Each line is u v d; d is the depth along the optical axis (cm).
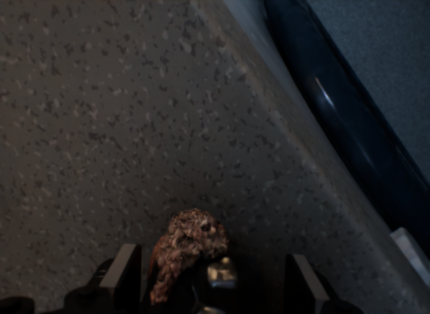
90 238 18.1
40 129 16.5
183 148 15.8
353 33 100.5
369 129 43.5
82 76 15.4
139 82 15.2
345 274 16.7
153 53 14.7
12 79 15.9
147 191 16.8
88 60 15.2
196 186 16.4
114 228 17.8
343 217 15.8
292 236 16.5
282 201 16.0
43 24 15.0
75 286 19.3
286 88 39.2
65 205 17.7
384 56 101.3
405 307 16.8
